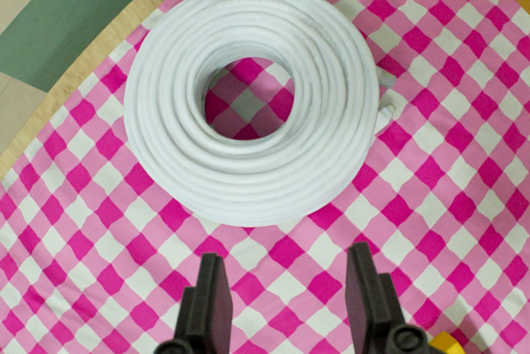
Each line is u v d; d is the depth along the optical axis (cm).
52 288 29.2
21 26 30.7
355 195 28.0
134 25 30.3
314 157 22.7
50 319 29.0
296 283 27.9
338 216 28.0
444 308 27.0
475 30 28.1
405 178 27.9
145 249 28.8
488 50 28.0
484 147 27.6
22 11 29.6
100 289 28.9
